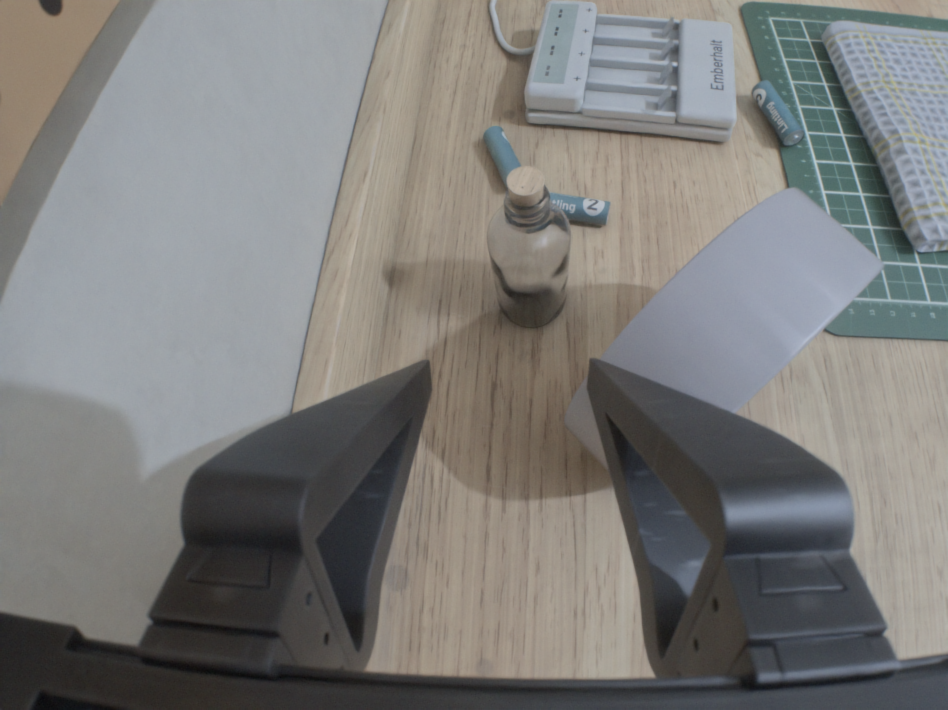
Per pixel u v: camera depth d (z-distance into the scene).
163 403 0.155
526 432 0.278
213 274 0.178
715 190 0.318
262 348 0.212
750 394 0.148
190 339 0.167
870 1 0.371
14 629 0.064
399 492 0.122
